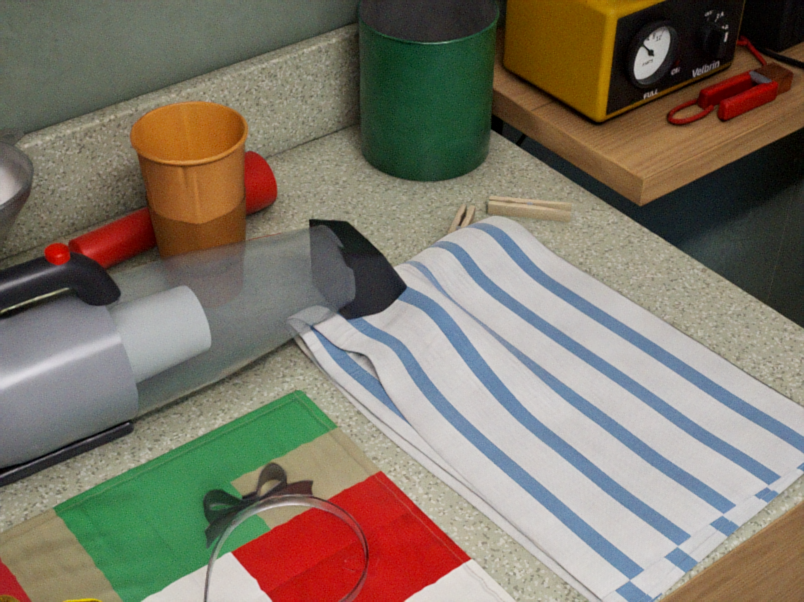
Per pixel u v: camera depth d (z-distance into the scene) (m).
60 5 1.035
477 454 0.913
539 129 1.232
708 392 0.968
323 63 1.211
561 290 1.064
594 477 0.900
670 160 1.164
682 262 1.104
